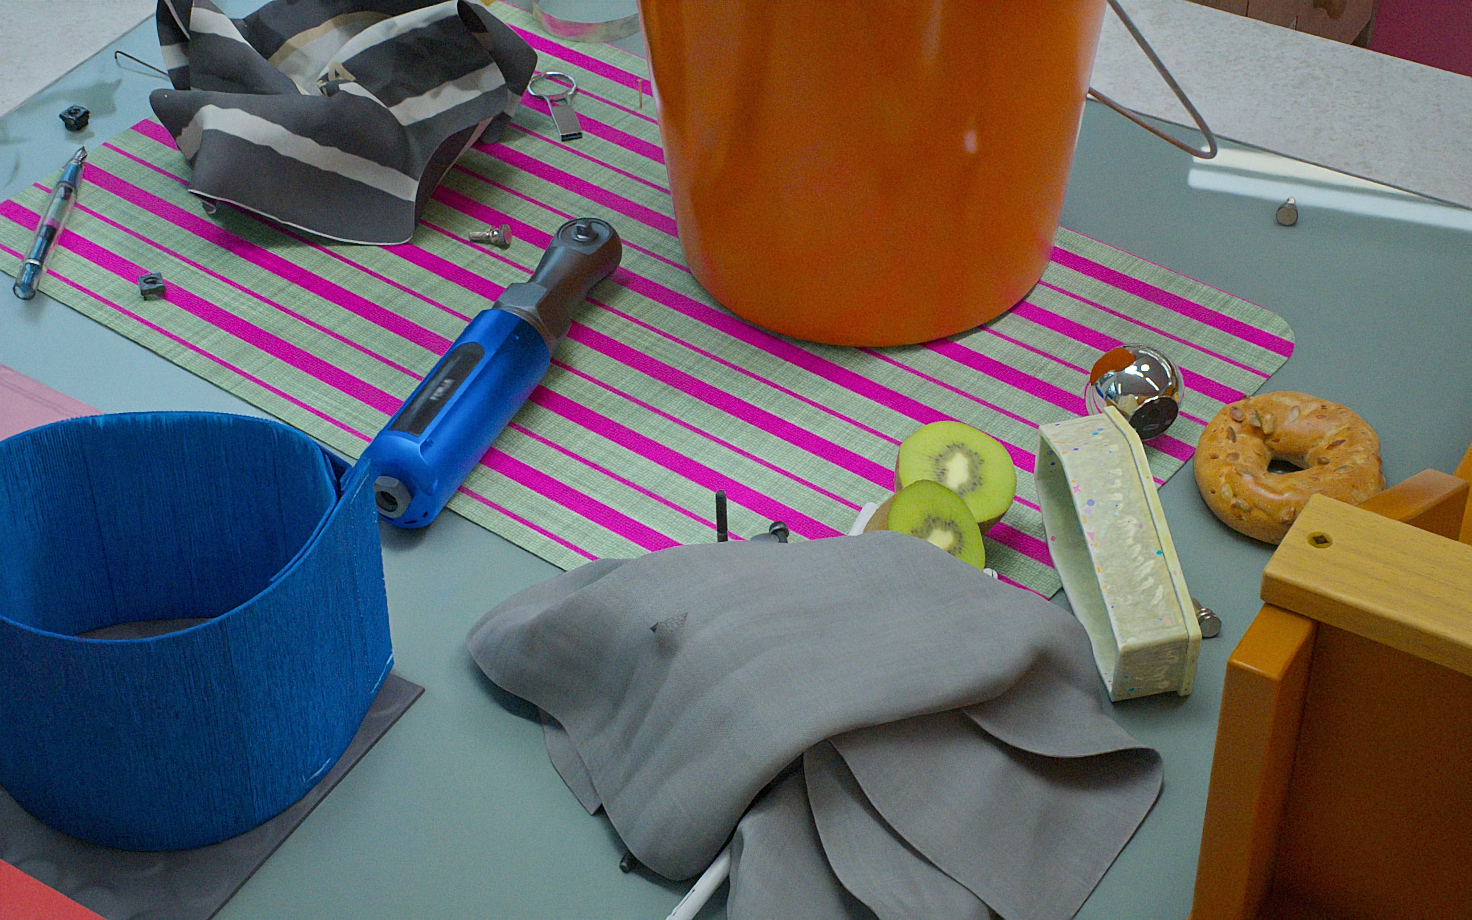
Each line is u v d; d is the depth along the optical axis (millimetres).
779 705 974
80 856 1012
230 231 1333
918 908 954
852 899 980
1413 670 832
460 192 1357
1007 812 998
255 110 1282
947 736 1005
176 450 1054
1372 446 1149
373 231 1326
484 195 1354
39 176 1378
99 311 1283
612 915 988
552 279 1240
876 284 1213
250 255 1317
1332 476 1135
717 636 995
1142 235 1319
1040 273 1274
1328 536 848
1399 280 1286
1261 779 849
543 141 1392
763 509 1162
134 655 946
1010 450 1190
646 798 995
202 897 995
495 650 1063
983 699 1004
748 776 967
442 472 1135
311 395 1230
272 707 992
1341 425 1161
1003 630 1021
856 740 981
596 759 1026
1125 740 1029
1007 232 1218
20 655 960
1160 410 1169
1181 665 1054
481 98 1348
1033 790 1014
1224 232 1320
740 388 1228
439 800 1034
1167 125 1396
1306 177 1356
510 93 1377
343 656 1029
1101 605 1104
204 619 1112
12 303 1292
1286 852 911
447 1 1366
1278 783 873
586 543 1146
